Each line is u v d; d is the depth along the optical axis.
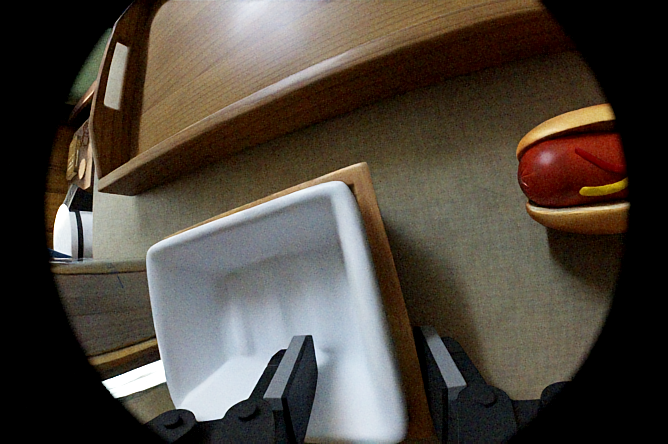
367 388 0.085
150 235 0.200
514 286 0.098
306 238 0.105
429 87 0.119
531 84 0.100
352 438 0.071
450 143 0.113
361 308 0.075
